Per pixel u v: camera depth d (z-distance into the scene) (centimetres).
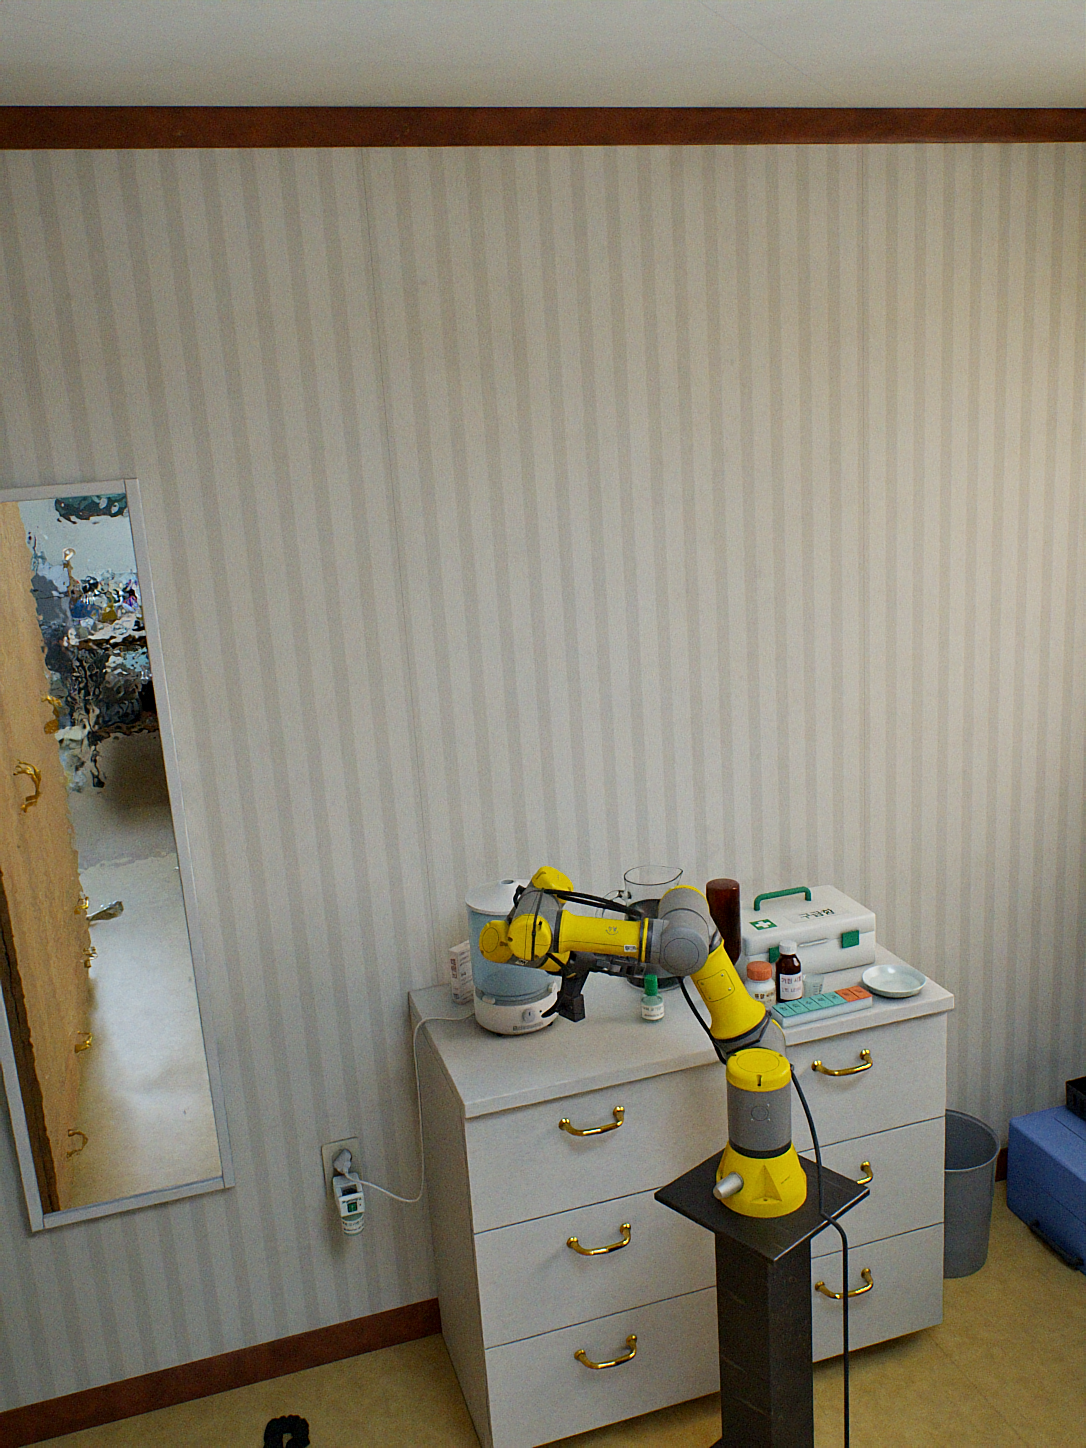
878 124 230.1
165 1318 241.1
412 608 226.3
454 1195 221.3
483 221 215.8
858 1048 224.0
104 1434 238.8
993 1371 239.5
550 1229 212.8
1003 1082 291.1
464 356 219.6
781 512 243.9
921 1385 237.3
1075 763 277.9
